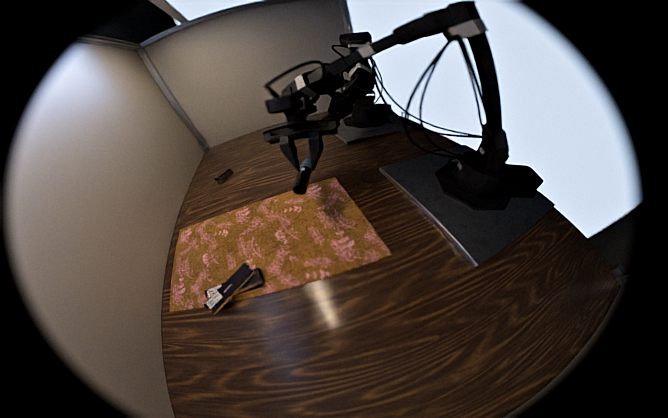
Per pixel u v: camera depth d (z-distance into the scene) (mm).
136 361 151
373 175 485
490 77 159
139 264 305
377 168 504
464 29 104
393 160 519
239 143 888
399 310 243
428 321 218
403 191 415
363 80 329
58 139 145
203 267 364
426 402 120
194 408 130
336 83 288
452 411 95
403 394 140
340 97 395
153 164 477
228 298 284
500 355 137
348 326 241
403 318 232
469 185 334
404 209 385
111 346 132
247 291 306
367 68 327
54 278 105
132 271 277
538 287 186
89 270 177
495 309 194
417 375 159
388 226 363
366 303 264
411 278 277
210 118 827
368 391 155
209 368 199
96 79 210
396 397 139
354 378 175
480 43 121
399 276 285
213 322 270
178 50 460
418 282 269
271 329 254
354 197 439
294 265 335
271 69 713
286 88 310
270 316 272
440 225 323
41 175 115
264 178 576
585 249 178
